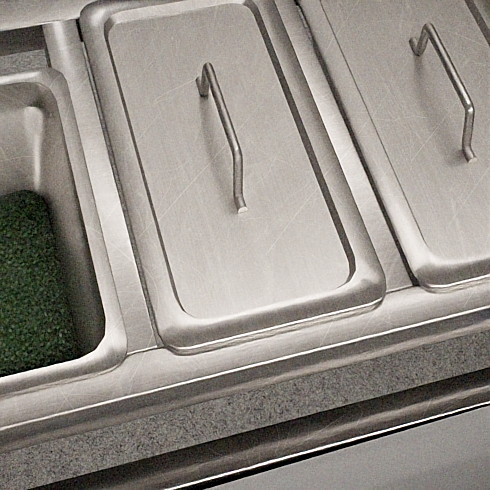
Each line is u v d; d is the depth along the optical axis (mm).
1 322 904
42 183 974
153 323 1982
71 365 772
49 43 958
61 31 968
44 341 889
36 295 918
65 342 892
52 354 883
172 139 905
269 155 902
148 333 795
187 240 846
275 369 796
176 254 838
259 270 835
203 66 910
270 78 953
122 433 1852
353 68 968
